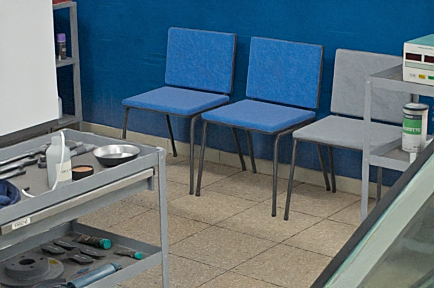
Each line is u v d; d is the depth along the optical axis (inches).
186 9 225.23
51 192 112.50
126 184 122.29
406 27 192.36
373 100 195.52
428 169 65.57
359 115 197.92
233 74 217.43
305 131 190.64
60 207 114.09
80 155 130.03
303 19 206.68
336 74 199.20
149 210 203.89
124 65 242.60
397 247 183.68
